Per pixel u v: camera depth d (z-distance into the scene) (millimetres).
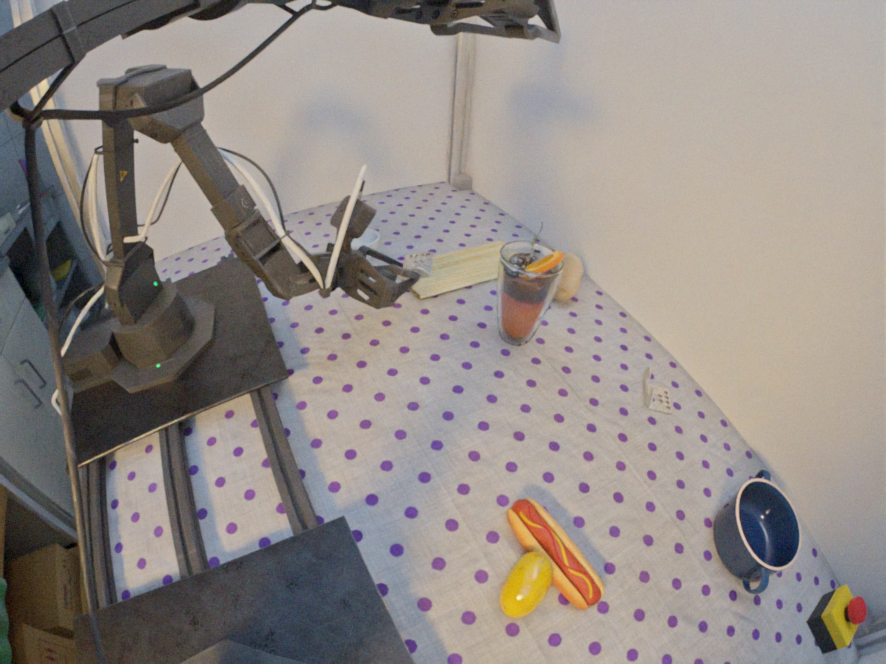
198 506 470
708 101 349
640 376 615
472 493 495
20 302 847
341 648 356
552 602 420
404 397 574
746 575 394
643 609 411
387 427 545
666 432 554
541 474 511
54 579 823
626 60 416
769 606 396
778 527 429
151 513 459
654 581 429
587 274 767
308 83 652
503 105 723
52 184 1098
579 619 408
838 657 331
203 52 484
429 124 857
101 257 396
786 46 193
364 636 364
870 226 233
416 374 598
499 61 648
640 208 571
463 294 710
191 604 367
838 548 397
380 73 695
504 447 533
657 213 545
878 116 147
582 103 548
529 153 741
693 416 574
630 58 407
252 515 468
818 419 404
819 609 365
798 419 439
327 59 620
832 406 376
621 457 528
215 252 808
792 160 291
